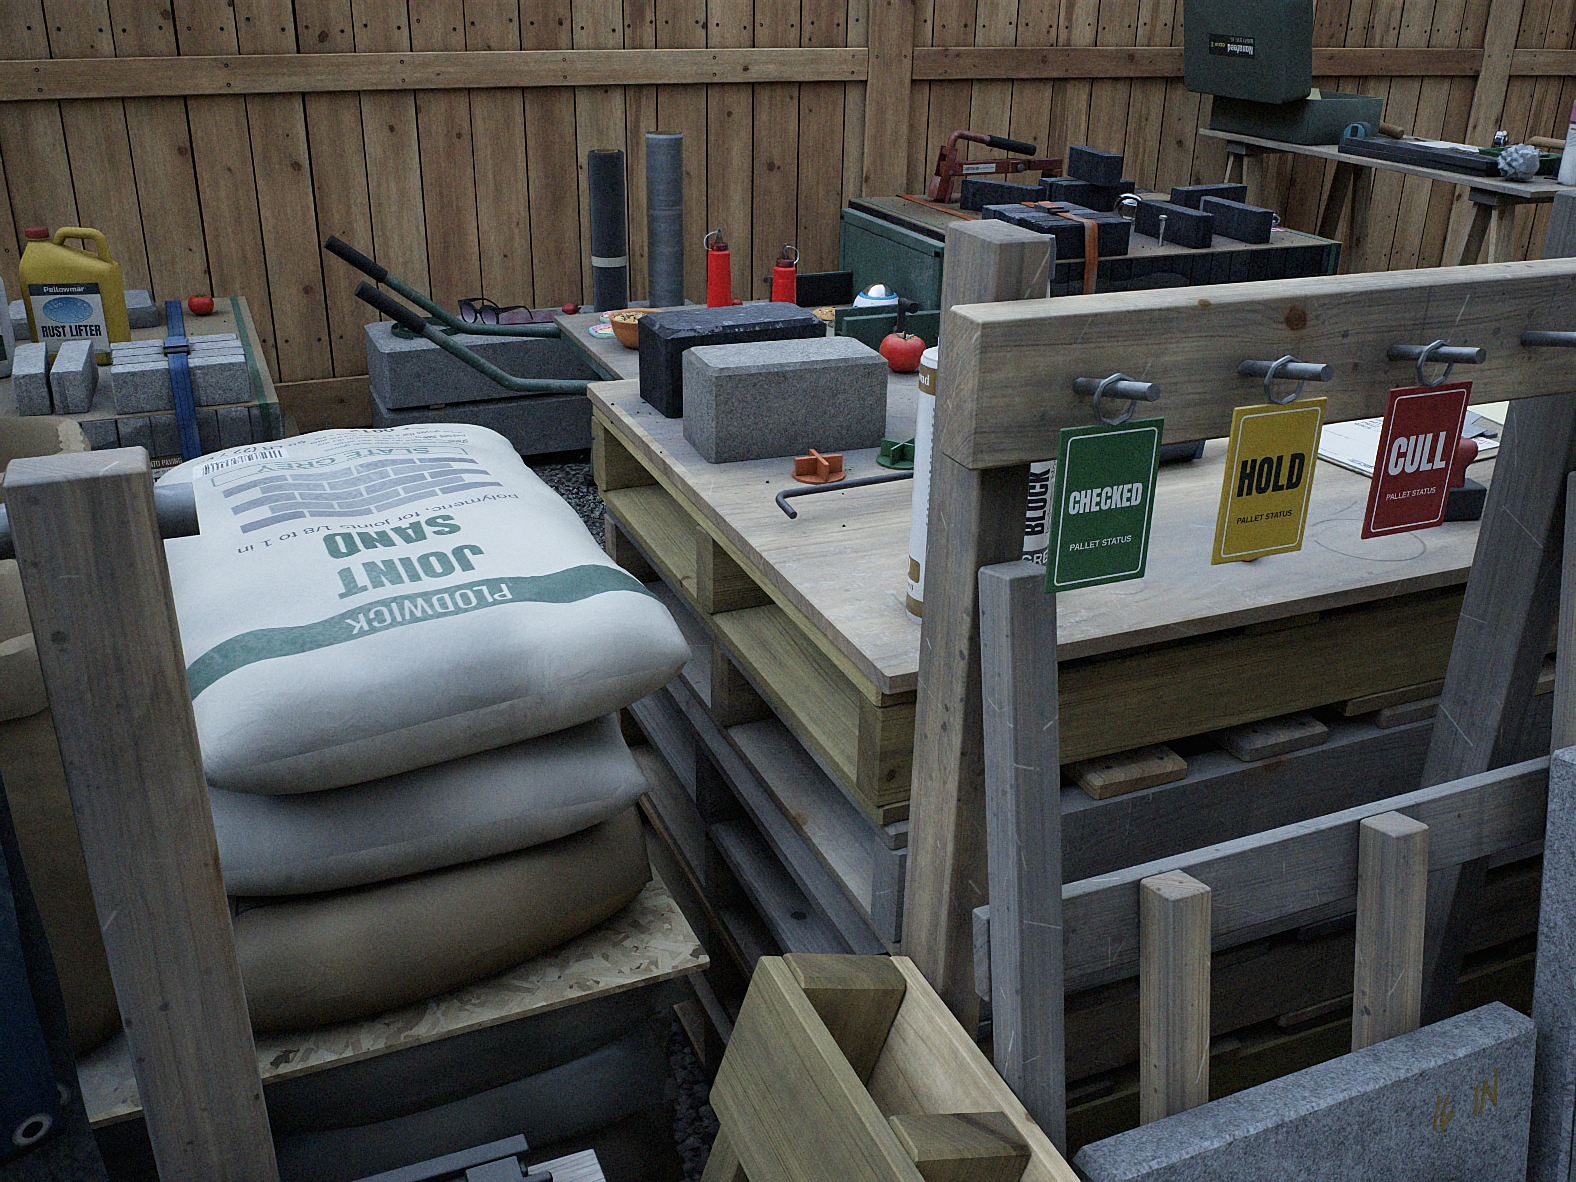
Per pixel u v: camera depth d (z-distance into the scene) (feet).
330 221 12.013
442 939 3.712
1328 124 13.575
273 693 3.278
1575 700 3.609
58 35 10.705
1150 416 2.794
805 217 13.701
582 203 12.797
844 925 3.973
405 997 3.732
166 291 11.712
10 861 2.468
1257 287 2.861
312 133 11.690
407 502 4.229
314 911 3.615
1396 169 12.462
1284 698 4.129
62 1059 2.638
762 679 4.354
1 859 2.317
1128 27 14.270
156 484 4.536
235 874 3.484
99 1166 2.754
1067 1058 4.427
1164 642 3.876
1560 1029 3.609
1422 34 15.745
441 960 3.716
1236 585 3.990
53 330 9.483
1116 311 2.668
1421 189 16.607
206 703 3.291
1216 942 4.423
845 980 3.312
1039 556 3.761
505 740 3.613
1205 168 15.298
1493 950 5.285
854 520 4.388
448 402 11.722
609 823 4.040
